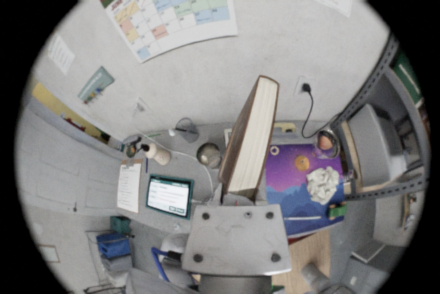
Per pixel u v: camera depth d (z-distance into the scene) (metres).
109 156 1.256
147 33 0.163
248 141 0.124
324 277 0.183
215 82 0.373
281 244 0.059
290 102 0.436
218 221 0.082
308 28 0.137
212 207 0.093
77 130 0.719
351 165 0.354
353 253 0.545
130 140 0.606
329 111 0.432
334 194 0.366
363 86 0.210
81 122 1.106
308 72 0.277
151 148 0.444
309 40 0.171
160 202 0.486
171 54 0.254
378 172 0.195
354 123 0.346
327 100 0.370
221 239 0.069
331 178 0.365
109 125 0.573
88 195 0.822
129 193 0.535
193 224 0.081
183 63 0.292
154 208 0.481
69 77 0.139
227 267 0.052
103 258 0.645
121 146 1.643
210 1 0.112
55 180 0.354
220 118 0.583
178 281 0.121
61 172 0.459
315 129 0.486
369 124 0.243
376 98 0.209
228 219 0.083
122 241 1.021
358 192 0.293
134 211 0.494
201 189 0.489
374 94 0.200
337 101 0.355
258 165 0.121
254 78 0.348
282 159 0.471
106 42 0.132
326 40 0.144
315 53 0.202
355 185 0.312
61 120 0.447
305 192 0.405
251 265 0.051
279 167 0.463
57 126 0.398
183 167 0.537
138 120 0.566
